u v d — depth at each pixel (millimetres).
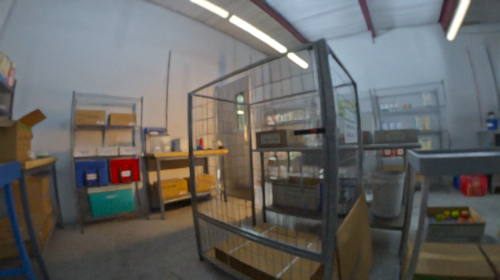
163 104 2698
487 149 496
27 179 1111
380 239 1331
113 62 2058
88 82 1812
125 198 1862
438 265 455
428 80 2508
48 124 1431
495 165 278
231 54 3866
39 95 1318
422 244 631
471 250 436
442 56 2257
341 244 622
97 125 1701
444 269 419
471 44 1812
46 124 1411
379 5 2282
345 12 2684
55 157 1424
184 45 2965
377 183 1291
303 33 3655
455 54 2074
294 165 4514
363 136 1225
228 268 1082
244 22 2283
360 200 988
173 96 2833
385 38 2959
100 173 1679
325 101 656
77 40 1616
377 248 1207
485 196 1441
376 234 1433
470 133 2031
